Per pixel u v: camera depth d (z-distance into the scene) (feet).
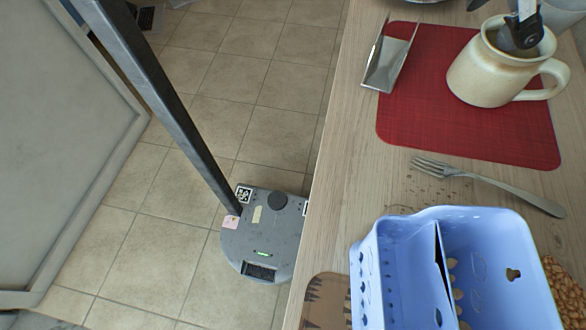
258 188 3.310
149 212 3.774
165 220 3.713
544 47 1.165
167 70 5.024
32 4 2.586
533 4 0.790
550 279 0.957
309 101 4.560
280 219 3.118
